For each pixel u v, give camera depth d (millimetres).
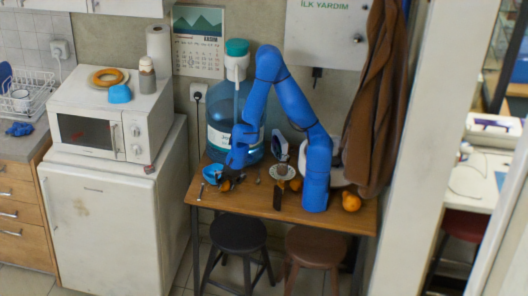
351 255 2943
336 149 2439
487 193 2081
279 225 3077
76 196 2605
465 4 1638
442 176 1958
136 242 2640
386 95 1946
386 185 2212
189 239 3298
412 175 1995
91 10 2365
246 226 2745
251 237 2684
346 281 2973
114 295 2916
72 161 2600
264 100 2151
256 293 2955
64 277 2973
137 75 2650
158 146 2579
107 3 2322
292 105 2137
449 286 2881
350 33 2247
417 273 2220
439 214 2044
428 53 1749
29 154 2577
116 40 2780
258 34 2520
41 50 2951
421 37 1892
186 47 2669
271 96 2667
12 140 2665
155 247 2618
